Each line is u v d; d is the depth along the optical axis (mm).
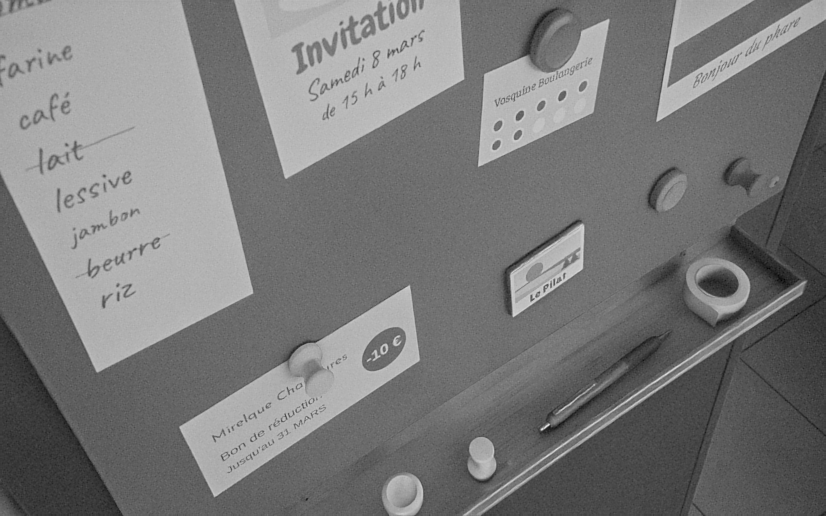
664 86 518
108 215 345
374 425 553
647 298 677
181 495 478
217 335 421
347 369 498
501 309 561
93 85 310
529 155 482
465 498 577
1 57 288
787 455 1789
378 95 389
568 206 536
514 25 416
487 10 400
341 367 494
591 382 615
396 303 489
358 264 451
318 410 505
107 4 297
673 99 531
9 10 281
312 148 385
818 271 2095
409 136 418
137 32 308
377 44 372
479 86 426
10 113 300
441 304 518
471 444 577
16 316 349
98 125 320
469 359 575
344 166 404
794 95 617
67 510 450
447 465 594
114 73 312
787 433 1820
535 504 823
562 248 549
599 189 545
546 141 484
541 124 471
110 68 310
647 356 635
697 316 662
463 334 552
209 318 411
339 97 377
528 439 603
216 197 370
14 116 301
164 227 363
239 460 489
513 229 516
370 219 436
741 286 655
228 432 468
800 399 1870
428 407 580
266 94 354
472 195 473
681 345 646
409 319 506
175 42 318
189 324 404
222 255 391
